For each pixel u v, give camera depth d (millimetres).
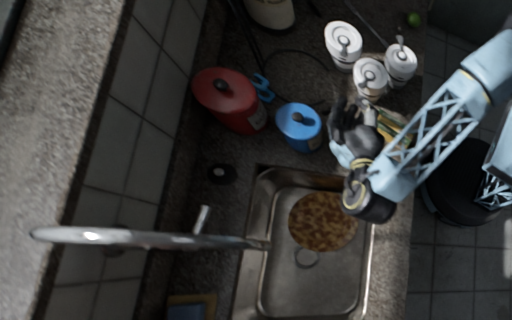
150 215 529
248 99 593
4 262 328
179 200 592
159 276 556
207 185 640
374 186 484
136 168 482
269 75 728
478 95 461
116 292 469
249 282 725
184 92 588
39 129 354
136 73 460
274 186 808
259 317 764
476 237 1941
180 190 592
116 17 402
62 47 373
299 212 855
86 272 411
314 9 796
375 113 605
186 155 599
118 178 448
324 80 791
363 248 938
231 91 581
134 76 456
